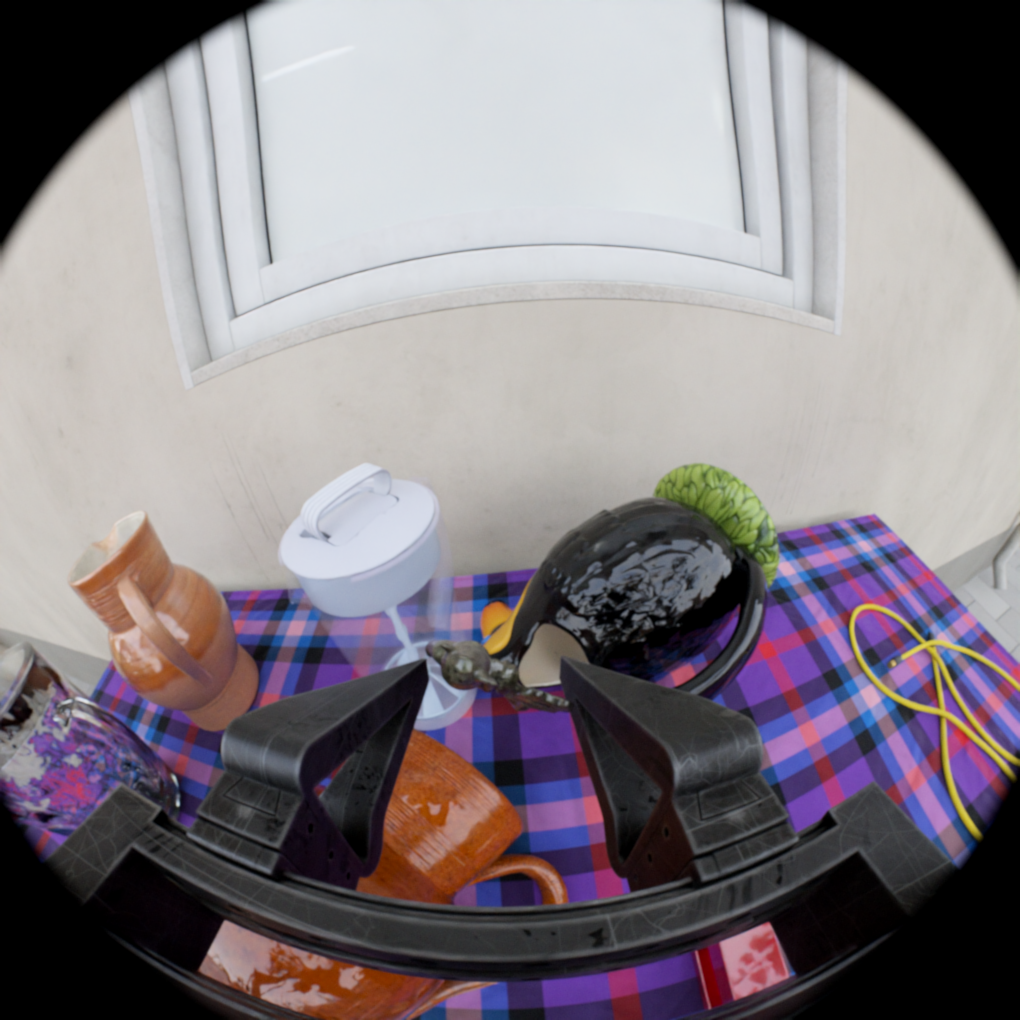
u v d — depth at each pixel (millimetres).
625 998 84
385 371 358
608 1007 81
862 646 275
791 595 371
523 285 314
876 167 147
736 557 254
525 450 424
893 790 133
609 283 313
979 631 196
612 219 316
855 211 197
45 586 543
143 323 259
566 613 251
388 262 339
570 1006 85
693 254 335
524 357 360
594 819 219
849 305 286
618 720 69
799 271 309
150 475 391
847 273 258
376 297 349
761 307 313
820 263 284
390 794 78
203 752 254
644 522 263
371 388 368
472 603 438
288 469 415
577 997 90
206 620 258
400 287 346
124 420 329
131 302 236
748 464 444
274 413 370
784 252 313
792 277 321
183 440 369
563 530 495
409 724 99
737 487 267
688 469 309
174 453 378
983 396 318
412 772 170
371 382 364
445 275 342
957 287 206
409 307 320
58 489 364
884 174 148
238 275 310
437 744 190
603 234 328
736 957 70
